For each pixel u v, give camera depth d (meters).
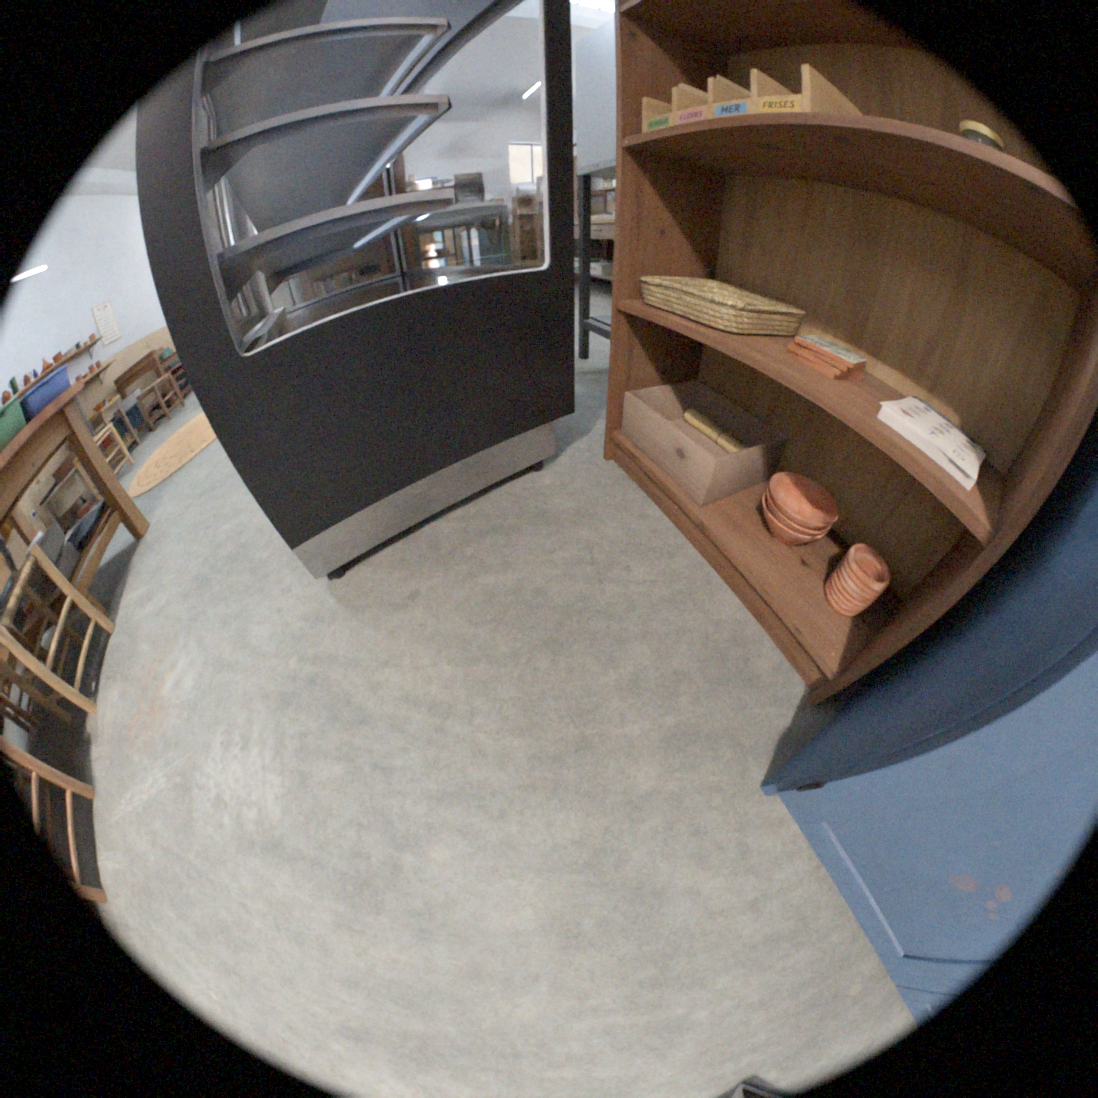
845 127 0.112
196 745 0.373
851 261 0.366
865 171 0.187
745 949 0.214
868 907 0.149
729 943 0.229
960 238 0.158
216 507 0.892
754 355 0.410
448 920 0.274
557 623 0.625
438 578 0.695
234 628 0.579
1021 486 0.153
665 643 0.592
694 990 0.177
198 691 0.455
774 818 0.362
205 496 0.946
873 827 0.183
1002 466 0.251
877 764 0.192
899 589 0.502
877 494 0.513
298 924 0.203
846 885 0.195
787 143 0.214
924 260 0.241
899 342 0.362
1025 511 0.132
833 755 0.299
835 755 0.294
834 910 0.218
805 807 0.279
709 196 0.508
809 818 0.272
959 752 0.109
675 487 0.730
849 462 0.555
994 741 0.082
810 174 0.295
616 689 0.537
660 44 0.196
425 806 0.399
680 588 0.671
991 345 0.204
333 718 0.480
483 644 0.596
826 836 0.242
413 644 0.591
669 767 0.444
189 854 0.202
